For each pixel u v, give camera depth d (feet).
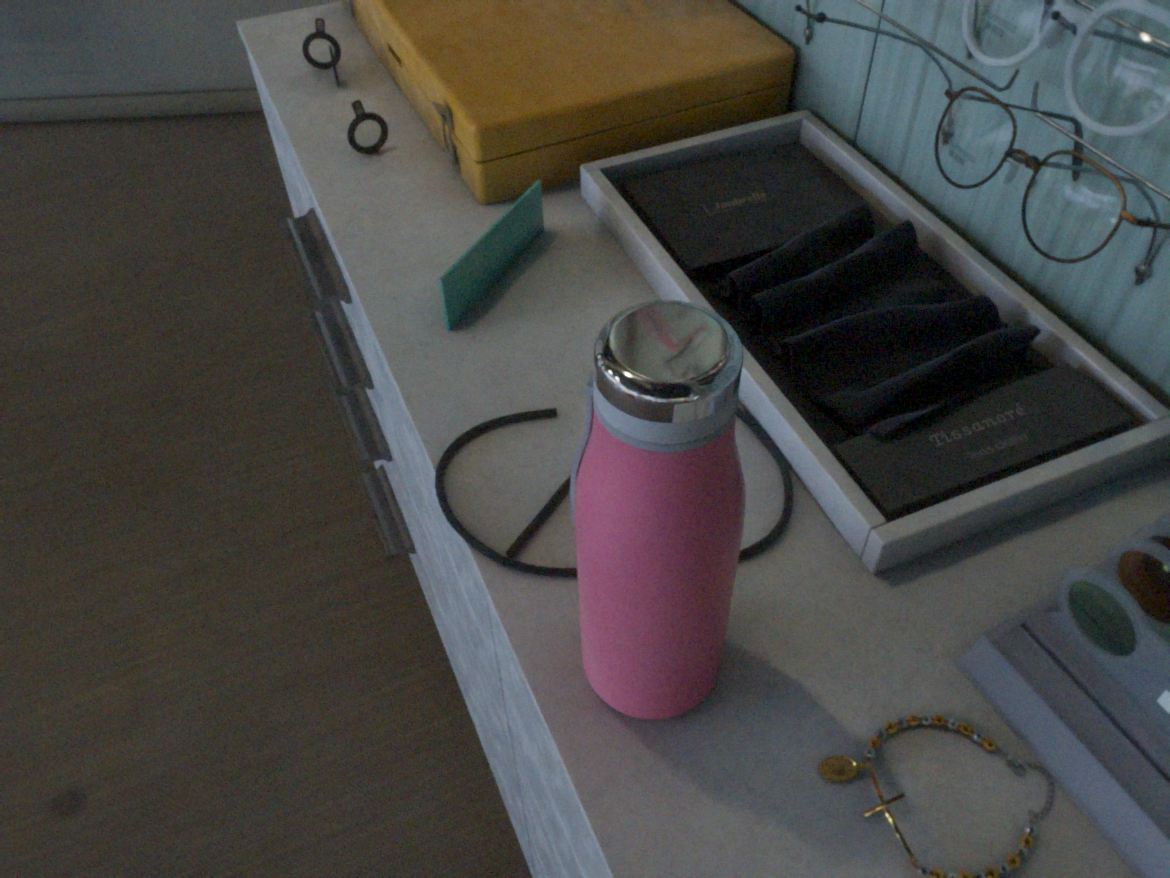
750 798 1.450
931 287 2.167
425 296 2.309
